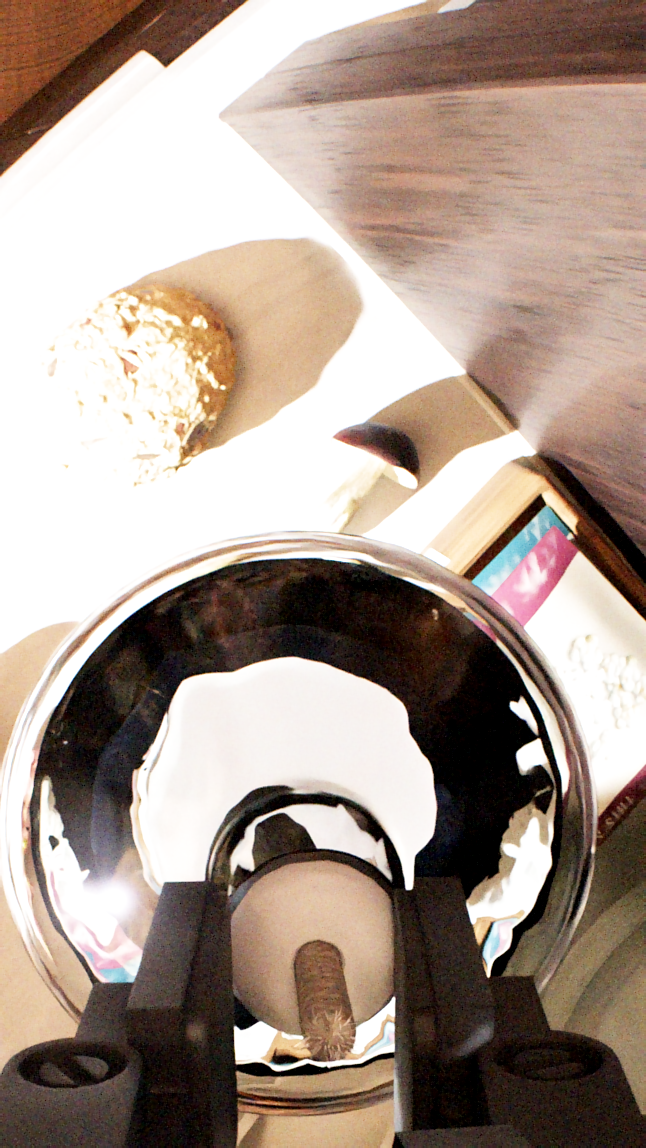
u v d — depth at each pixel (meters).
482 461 0.554
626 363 0.389
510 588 0.540
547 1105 0.124
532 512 0.565
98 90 0.479
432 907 0.161
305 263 0.491
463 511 0.557
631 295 0.341
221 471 0.521
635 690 0.576
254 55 0.443
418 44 0.345
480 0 0.399
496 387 0.516
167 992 0.140
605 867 0.669
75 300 0.470
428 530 0.561
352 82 0.360
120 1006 0.158
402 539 0.559
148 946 0.151
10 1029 0.602
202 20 0.683
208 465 0.518
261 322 0.497
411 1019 0.142
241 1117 0.589
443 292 0.459
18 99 1.088
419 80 0.320
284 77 0.422
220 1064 0.155
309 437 0.526
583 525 0.549
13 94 1.084
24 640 0.527
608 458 0.486
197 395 0.477
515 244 0.369
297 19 0.440
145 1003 0.137
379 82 0.342
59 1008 0.606
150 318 0.459
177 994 0.139
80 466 0.484
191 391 0.475
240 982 0.176
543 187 0.319
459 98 0.303
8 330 0.468
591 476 0.524
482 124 0.308
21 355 0.474
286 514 0.538
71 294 0.469
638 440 0.443
